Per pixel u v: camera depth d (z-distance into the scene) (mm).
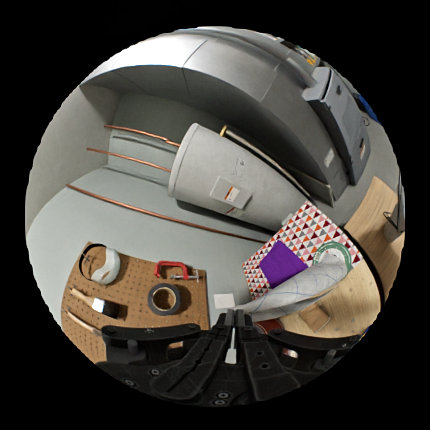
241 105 395
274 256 462
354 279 133
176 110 693
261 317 87
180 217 781
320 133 358
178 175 505
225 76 219
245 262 647
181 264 436
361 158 331
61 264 148
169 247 549
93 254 284
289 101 275
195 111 726
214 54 131
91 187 524
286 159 884
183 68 179
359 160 347
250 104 349
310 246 326
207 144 482
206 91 361
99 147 598
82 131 298
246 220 865
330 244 253
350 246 183
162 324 251
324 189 705
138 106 577
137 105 567
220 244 751
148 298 260
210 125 826
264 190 638
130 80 217
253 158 613
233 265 649
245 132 835
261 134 673
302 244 360
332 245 245
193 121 784
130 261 369
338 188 622
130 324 196
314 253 302
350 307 96
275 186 664
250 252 826
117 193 637
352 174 453
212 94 379
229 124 833
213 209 757
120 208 563
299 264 338
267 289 434
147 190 844
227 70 198
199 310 349
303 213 390
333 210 757
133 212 598
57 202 252
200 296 399
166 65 148
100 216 441
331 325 118
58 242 180
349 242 190
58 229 206
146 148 864
